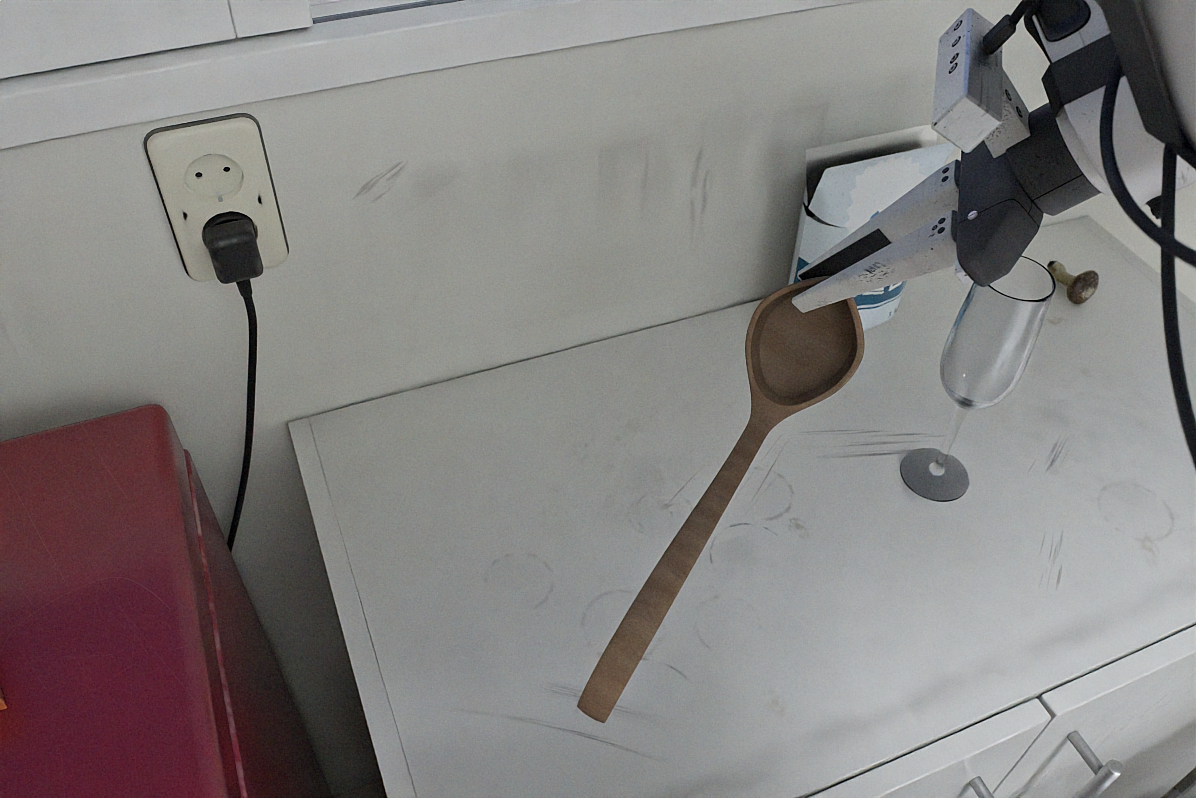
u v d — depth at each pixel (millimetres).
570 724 672
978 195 530
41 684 551
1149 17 358
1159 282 1026
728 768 653
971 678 702
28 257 666
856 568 766
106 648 569
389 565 757
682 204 865
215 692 576
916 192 592
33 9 572
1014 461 847
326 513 790
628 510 800
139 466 664
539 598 741
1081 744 733
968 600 748
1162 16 353
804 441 857
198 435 833
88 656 565
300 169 701
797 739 668
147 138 640
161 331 749
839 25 796
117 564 609
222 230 680
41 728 533
